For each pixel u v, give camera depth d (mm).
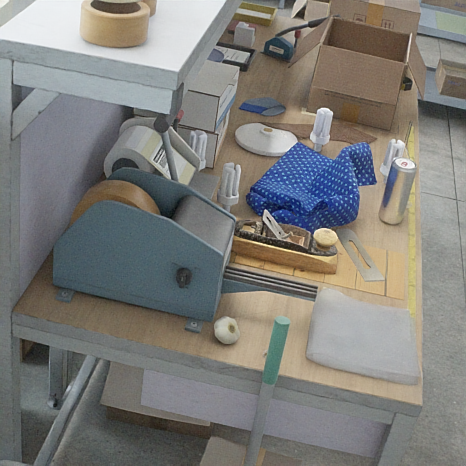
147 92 1210
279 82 2507
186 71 1243
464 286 3192
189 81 1295
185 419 2138
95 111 1743
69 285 1529
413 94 2584
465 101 4366
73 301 1522
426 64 5202
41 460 1996
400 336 1566
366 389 1431
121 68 1197
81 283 1523
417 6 2625
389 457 1489
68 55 1201
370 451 1546
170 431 2366
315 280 1678
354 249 1792
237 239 1703
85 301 1527
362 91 2228
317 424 1535
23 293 1520
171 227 1423
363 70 2228
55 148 1529
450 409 2594
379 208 1913
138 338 1463
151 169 1744
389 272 1737
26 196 1426
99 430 2332
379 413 1440
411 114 2449
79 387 2224
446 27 4240
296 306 1601
